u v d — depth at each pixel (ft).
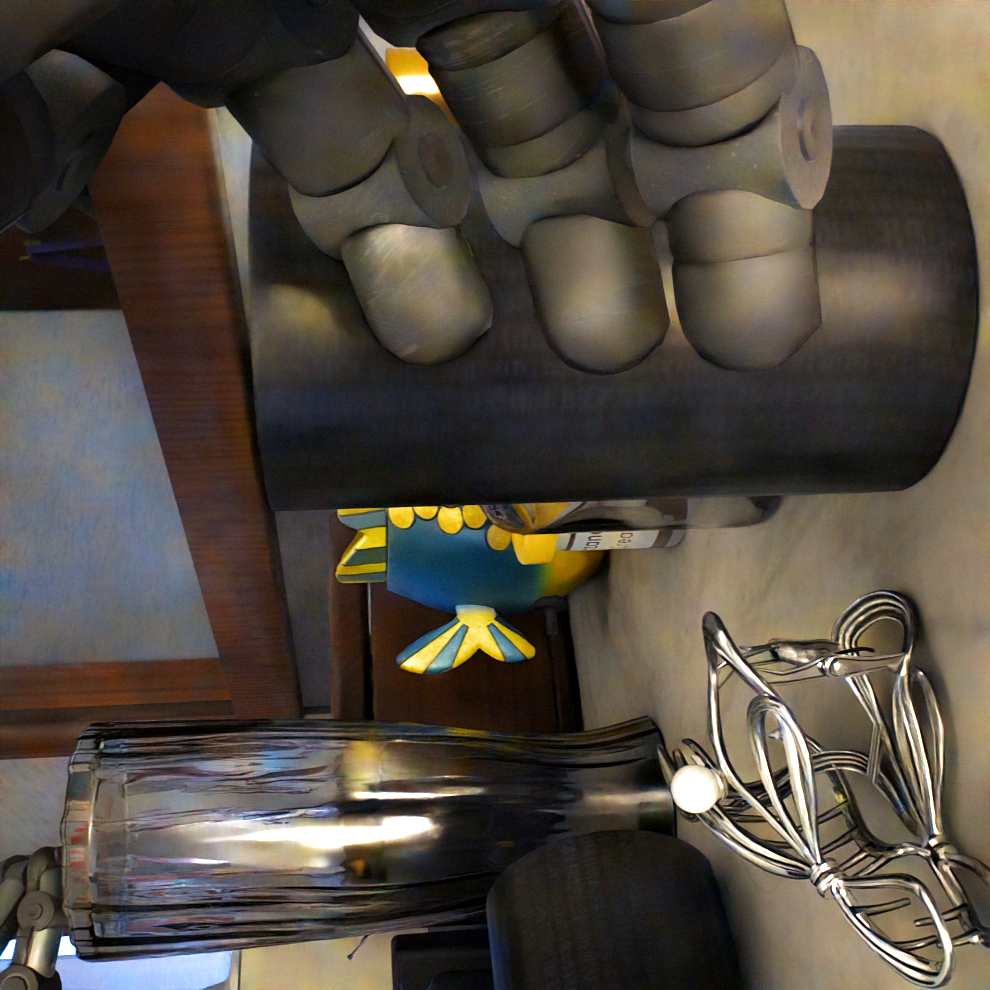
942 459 0.733
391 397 0.665
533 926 1.125
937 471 0.739
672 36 0.354
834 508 0.901
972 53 0.683
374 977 3.434
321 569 3.120
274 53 0.415
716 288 0.404
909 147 0.715
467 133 0.440
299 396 0.660
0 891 1.946
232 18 0.392
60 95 0.405
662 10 0.349
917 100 0.750
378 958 3.472
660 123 0.382
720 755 0.773
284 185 0.662
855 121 0.843
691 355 0.673
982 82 0.673
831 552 0.910
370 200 0.465
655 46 0.358
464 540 1.614
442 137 0.482
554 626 1.714
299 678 3.709
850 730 0.885
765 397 0.688
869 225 0.681
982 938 0.678
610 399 0.679
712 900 1.162
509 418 0.679
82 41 0.366
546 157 0.432
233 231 2.062
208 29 0.388
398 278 0.476
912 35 0.754
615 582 1.687
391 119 0.451
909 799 0.762
